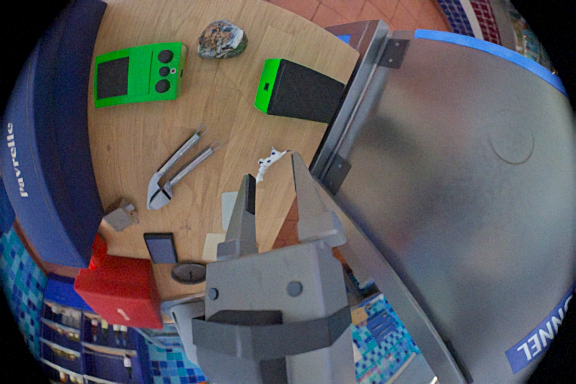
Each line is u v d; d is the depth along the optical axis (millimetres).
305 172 107
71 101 82
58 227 94
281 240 2006
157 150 222
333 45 213
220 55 156
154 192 247
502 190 101
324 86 220
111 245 271
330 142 337
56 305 601
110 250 276
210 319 58
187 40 145
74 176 125
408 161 217
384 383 1644
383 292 208
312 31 190
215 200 322
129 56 101
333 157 353
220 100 219
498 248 100
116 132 172
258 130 271
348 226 277
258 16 155
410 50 185
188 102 201
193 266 407
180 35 136
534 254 54
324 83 216
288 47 199
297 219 1876
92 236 175
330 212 83
